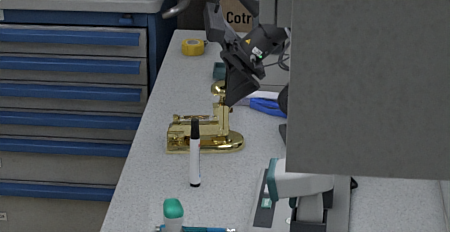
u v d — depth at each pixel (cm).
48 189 278.4
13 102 269.9
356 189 181.2
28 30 259.3
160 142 197.1
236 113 209.5
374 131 77.7
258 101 212.2
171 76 226.5
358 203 176.7
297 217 154.9
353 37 74.4
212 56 237.6
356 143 78.3
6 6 257.0
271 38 183.9
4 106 270.7
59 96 264.2
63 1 255.3
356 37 74.4
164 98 215.8
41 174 279.2
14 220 286.8
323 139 78.4
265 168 183.5
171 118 206.9
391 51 74.6
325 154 78.9
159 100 214.8
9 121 268.7
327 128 77.9
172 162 189.7
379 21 73.7
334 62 75.4
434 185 182.7
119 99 263.2
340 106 77.0
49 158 276.7
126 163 189.0
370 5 73.2
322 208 155.0
